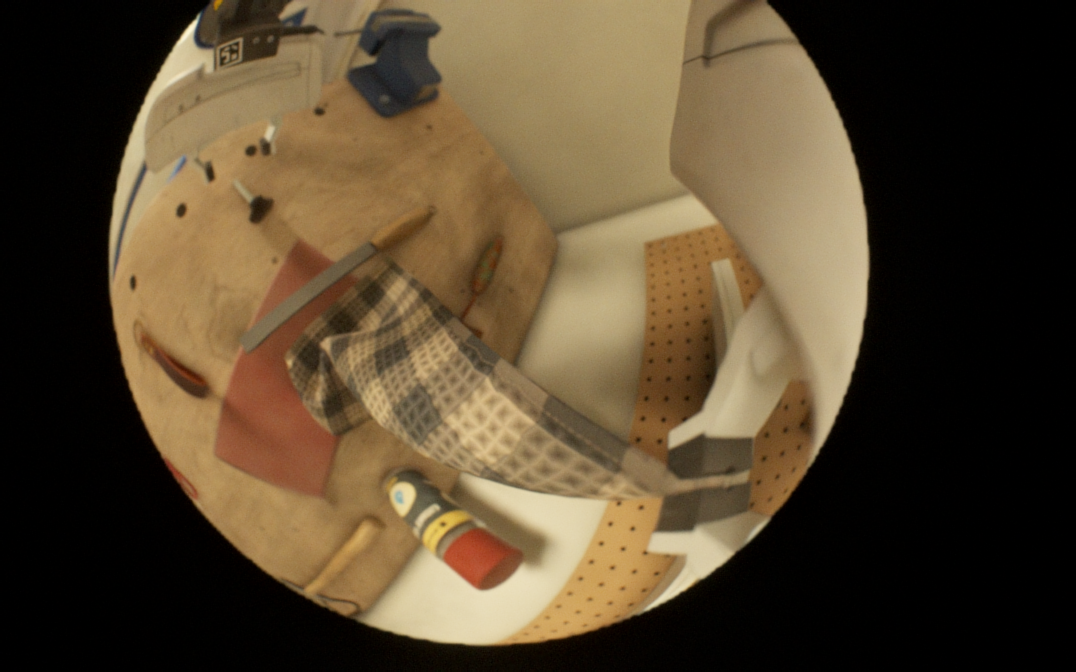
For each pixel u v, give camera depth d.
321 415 0.176
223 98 0.075
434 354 0.118
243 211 0.169
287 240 0.208
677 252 0.317
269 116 0.131
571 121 0.435
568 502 0.177
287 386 0.172
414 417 0.092
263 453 0.120
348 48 0.437
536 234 0.559
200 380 0.095
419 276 0.327
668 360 0.221
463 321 0.364
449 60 0.424
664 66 0.258
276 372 0.168
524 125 0.488
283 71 0.112
